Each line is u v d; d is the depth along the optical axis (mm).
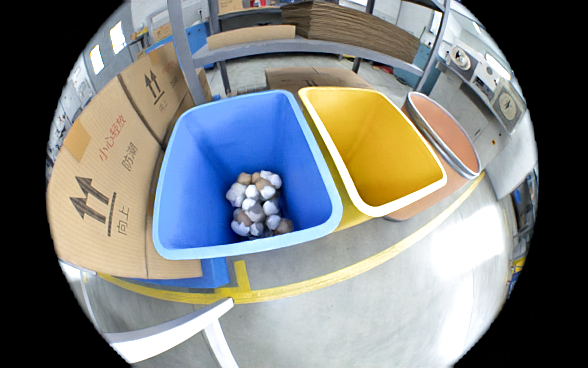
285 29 317
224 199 523
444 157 268
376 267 527
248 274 512
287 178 513
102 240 83
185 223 254
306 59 1656
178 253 158
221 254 165
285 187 590
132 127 187
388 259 541
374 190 533
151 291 387
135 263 142
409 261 526
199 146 391
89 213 68
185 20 930
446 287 405
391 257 544
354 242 586
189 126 332
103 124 100
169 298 397
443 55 929
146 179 237
